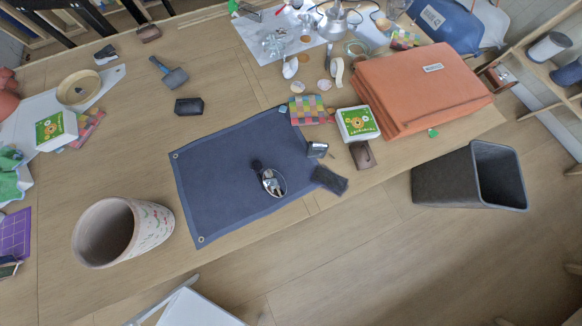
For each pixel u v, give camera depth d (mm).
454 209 1209
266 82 768
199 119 705
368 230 1160
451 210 1207
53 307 491
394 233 1155
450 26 1355
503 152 855
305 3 955
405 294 1042
